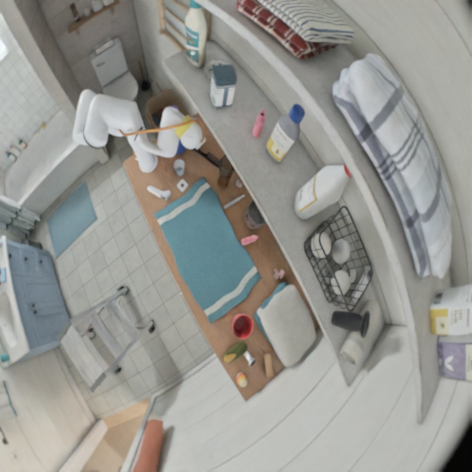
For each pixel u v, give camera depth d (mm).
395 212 192
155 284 1760
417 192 135
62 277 1688
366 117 175
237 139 618
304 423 438
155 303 1715
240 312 906
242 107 656
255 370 829
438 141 163
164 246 969
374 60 174
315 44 222
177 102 1623
